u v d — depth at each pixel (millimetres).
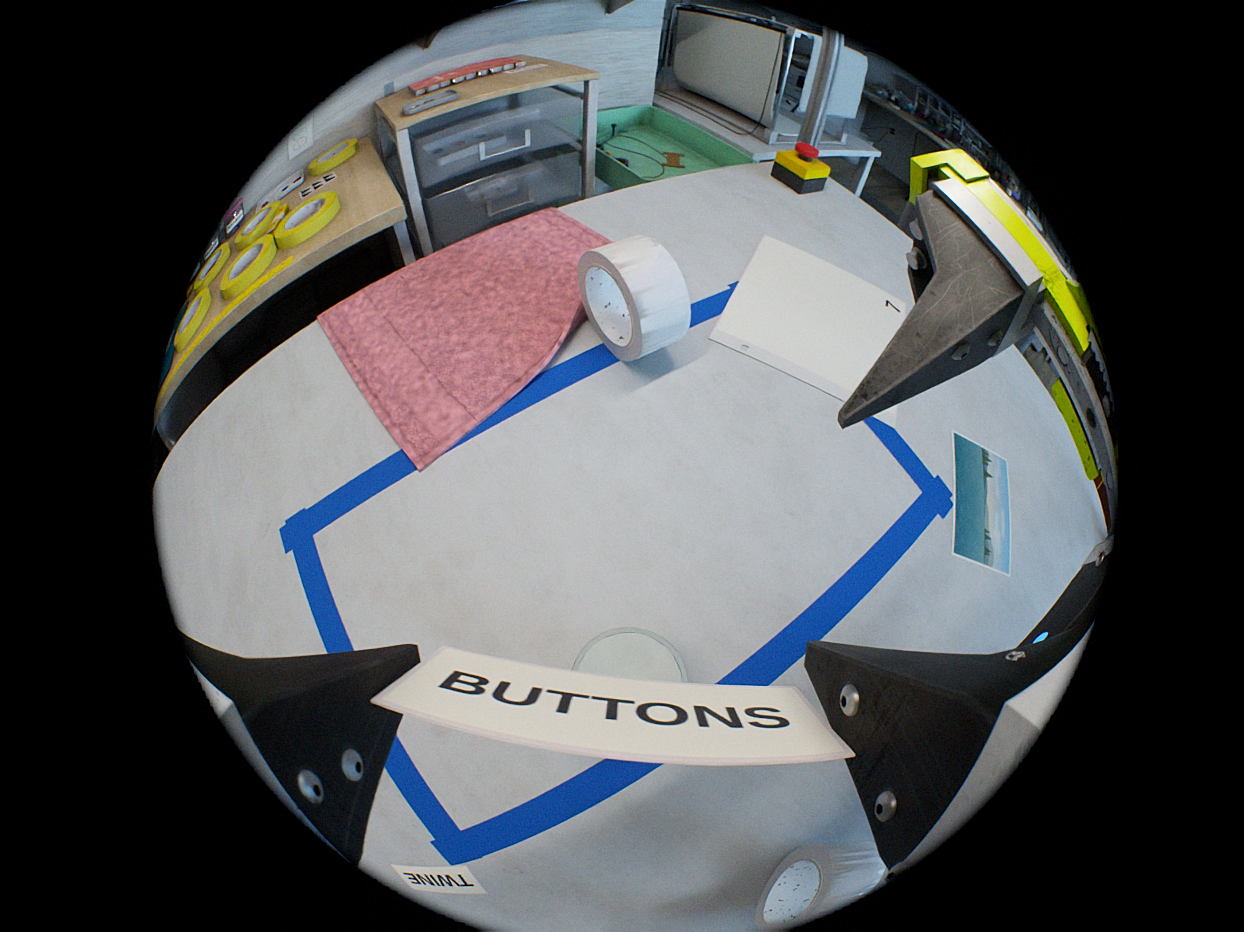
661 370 442
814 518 386
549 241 516
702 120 1001
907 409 450
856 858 188
